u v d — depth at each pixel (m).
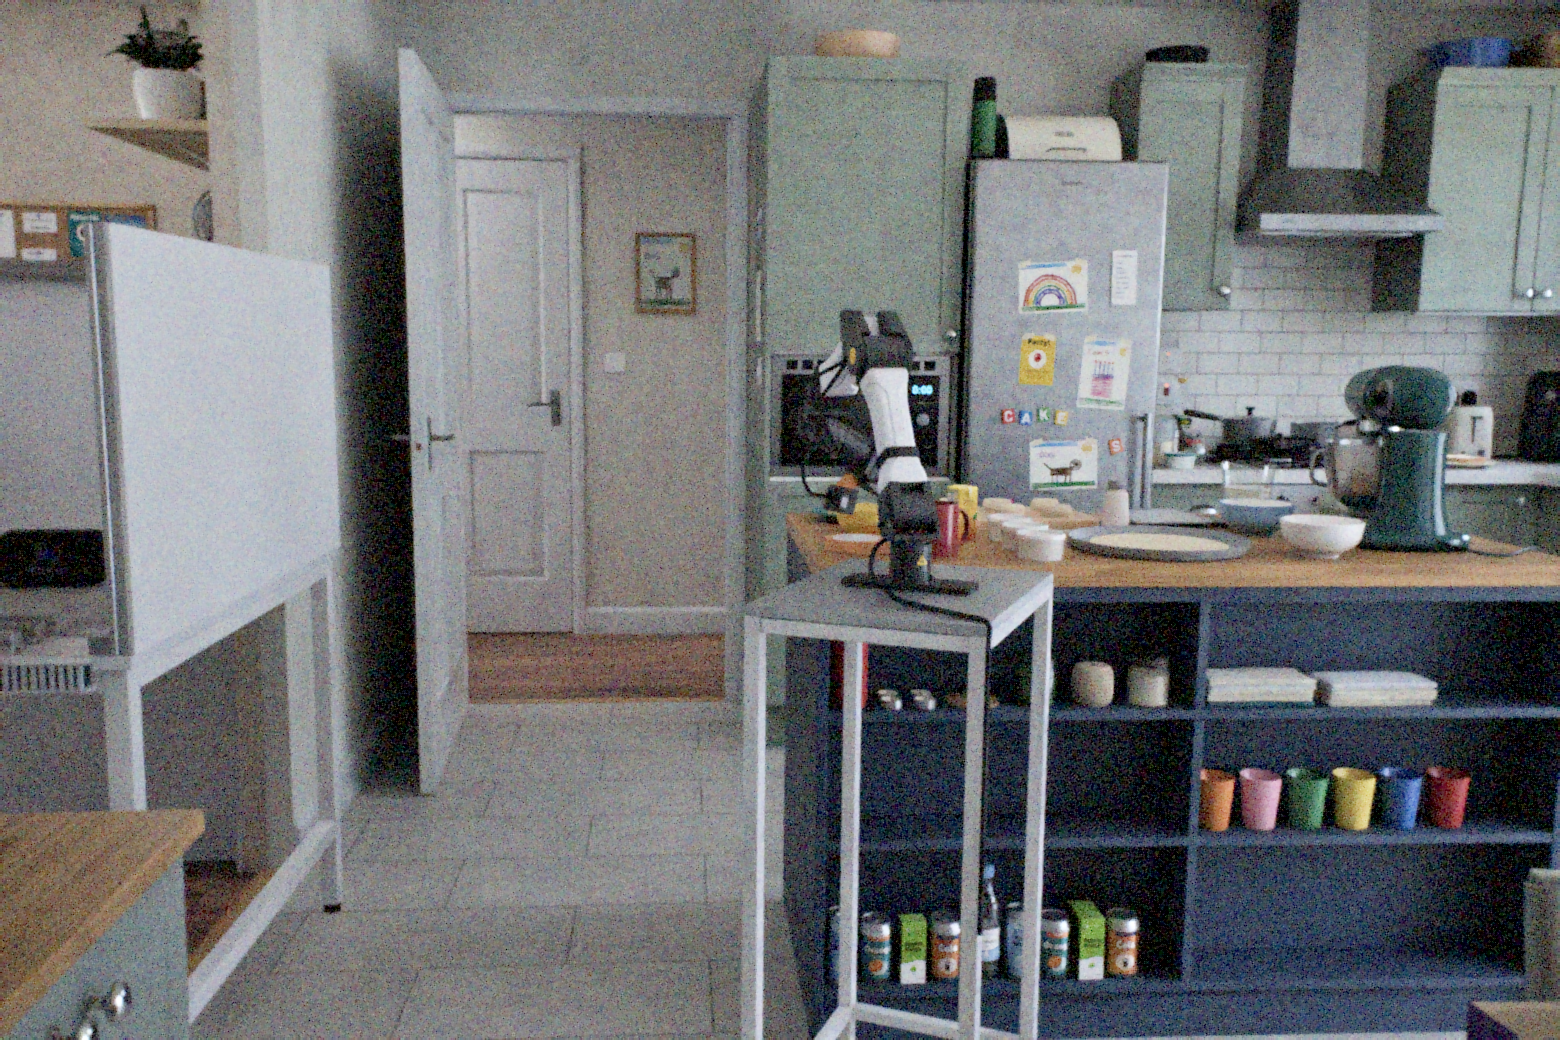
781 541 4.251
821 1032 2.311
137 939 1.251
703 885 3.263
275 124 3.182
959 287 4.174
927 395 4.222
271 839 3.320
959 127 4.106
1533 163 4.521
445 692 4.152
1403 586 2.451
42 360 2.935
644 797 3.887
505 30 4.520
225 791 3.375
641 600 6.058
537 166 5.764
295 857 2.842
